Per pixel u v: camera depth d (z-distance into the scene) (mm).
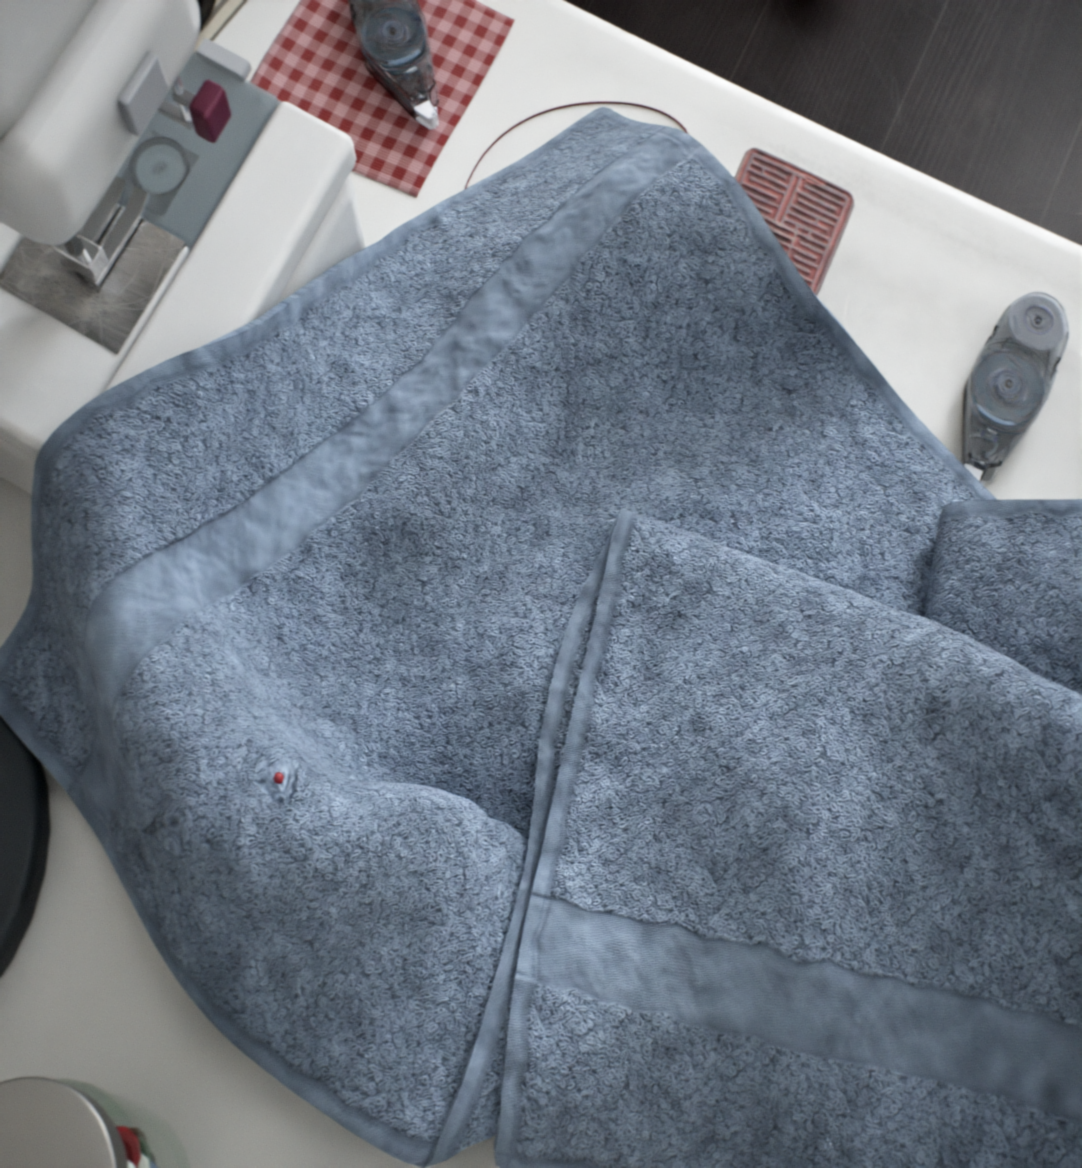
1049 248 679
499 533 622
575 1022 527
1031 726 513
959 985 526
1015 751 516
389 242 660
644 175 634
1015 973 521
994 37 1641
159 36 483
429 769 593
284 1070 536
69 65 461
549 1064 523
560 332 631
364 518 609
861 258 679
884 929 524
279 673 585
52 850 590
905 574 605
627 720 574
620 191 631
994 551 578
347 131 706
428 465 610
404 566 609
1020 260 677
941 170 1584
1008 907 522
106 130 474
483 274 643
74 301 577
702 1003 528
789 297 620
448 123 707
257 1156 549
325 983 531
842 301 671
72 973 573
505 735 588
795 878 524
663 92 713
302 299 602
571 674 588
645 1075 529
